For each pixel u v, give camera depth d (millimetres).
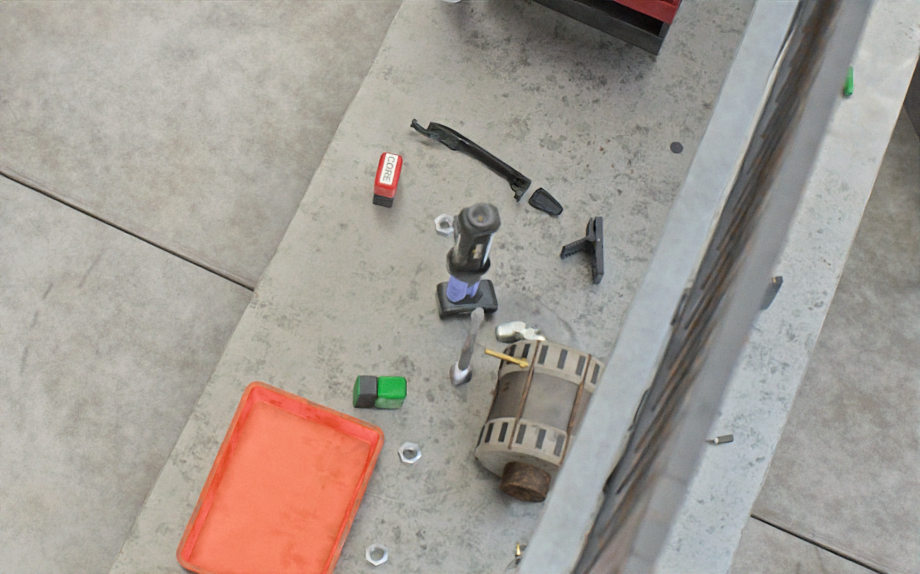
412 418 2901
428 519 2831
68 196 4107
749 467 2857
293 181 4117
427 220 3045
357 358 2945
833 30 1550
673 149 3094
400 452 2861
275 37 4272
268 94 4210
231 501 2845
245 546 2814
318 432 2890
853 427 3853
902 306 3969
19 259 4044
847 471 3812
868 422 3857
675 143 3099
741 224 1915
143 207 4094
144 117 4188
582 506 1949
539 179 3074
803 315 2964
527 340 2806
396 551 2810
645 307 2045
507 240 3028
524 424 2726
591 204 3054
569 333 2958
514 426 2732
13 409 3898
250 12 4301
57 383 3922
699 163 2119
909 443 3835
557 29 3195
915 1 3212
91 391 3914
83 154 4151
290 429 2893
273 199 4099
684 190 2105
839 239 3020
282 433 2890
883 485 3797
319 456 2874
